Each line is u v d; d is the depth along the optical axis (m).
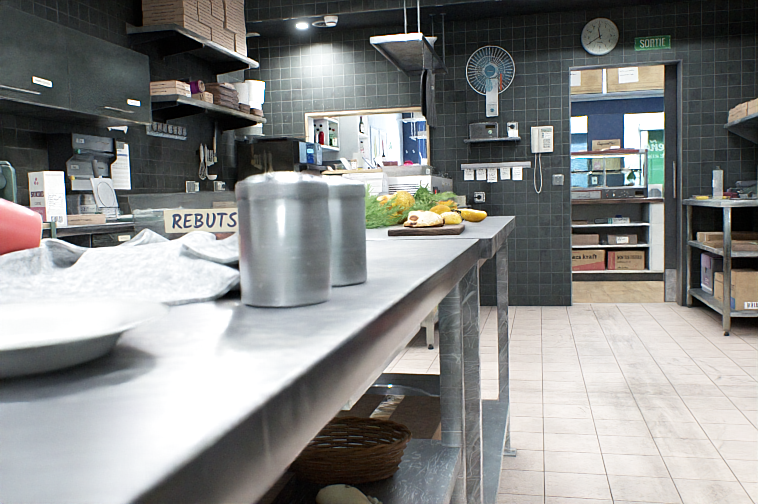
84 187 4.190
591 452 2.710
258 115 6.056
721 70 5.835
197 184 5.715
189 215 1.249
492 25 6.199
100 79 3.913
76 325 0.419
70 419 0.264
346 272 0.645
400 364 4.243
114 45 4.047
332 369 0.381
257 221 0.524
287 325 0.452
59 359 0.337
